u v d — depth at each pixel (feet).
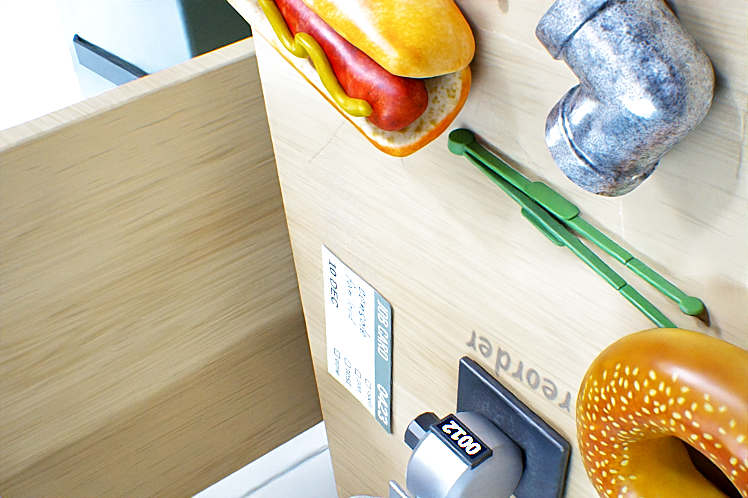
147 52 2.261
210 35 2.111
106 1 2.321
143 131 1.857
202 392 2.149
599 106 1.038
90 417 2.011
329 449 2.209
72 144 1.788
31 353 1.887
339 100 1.277
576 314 1.379
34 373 1.906
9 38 4.128
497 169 1.346
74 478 2.041
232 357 2.162
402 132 1.286
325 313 1.959
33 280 1.837
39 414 1.943
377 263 1.732
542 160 1.307
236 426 2.237
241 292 2.114
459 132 1.392
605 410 1.184
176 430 2.145
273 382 2.253
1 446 1.921
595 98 1.040
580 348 1.402
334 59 1.276
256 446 2.292
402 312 1.734
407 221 1.608
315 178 1.777
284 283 2.171
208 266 2.044
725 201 1.107
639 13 1.001
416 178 1.541
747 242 1.106
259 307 2.156
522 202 1.336
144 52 2.274
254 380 2.219
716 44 1.035
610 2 1.001
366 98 1.249
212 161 1.963
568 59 1.041
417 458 1.533
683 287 1.207
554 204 1.294
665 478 1.245
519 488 1.624
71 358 1.939
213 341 2.118
